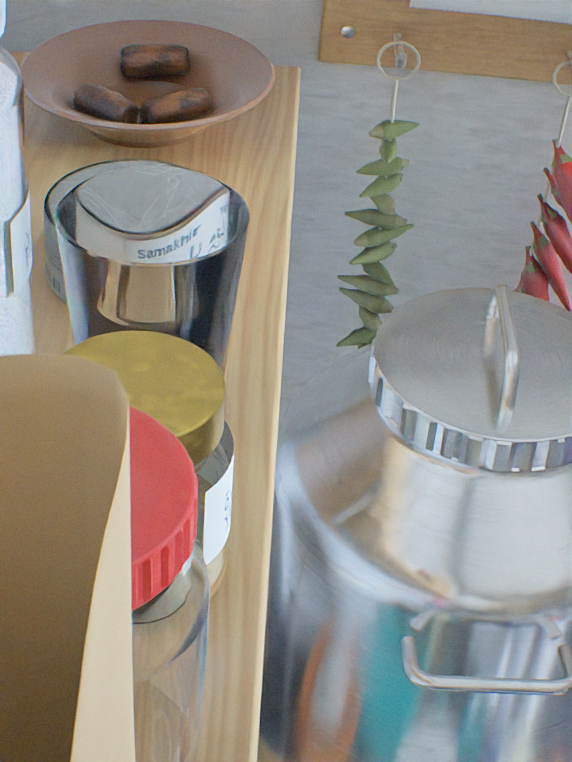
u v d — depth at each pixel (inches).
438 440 26.82
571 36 34.00
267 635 31.59
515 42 34.19
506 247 38.79
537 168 37.18
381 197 35.82
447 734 28.80
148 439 15.16
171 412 18.03
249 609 20.10
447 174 37.43
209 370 18.78
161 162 27.07
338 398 29.50
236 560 20.87
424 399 27.02
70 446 9.49
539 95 35.81
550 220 36.03
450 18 33.87
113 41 32.83
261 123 32.03
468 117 36.32
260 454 22.82
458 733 28.74
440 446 26.86
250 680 19.04
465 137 36.70
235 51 32.47
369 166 35.09
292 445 29.28
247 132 31.63
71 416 9.32
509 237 38.59
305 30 34.95
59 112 29.17
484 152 36.96
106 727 8.67
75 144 30.74
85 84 30.57
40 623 10.65
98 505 9.75
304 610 29.07
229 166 30.31
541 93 35.77
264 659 32.27
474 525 26.73
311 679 29.93
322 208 38.25
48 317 25.45
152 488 14.54
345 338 38.25
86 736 7.30
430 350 28.30
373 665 28.22
